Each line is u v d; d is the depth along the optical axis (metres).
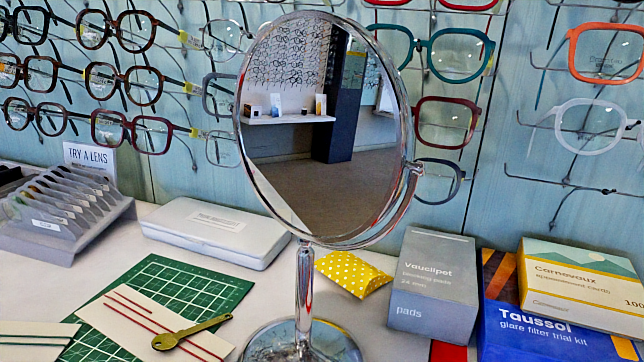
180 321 0.475
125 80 0.505
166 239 0.628
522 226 0.552
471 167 0.544
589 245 0.532
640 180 0.482
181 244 0.620
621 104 0.459
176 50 0.621
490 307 0.457
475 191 0.554
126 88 0.506
